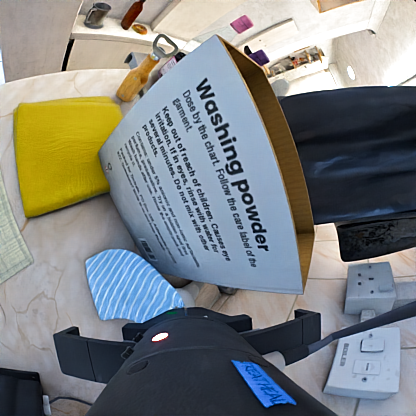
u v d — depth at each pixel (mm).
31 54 312
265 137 89
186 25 721
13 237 129
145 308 175
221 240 146
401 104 93
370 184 183
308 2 525
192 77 93
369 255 231
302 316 79
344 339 136
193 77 92
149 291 178
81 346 56
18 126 123
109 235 234
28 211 141
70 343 55
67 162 182
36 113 142
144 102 124
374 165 157
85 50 518
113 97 244
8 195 128
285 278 125
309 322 74
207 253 165
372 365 82
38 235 158
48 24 235
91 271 195
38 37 259
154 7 522
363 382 73
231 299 366
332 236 412
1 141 114
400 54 478
